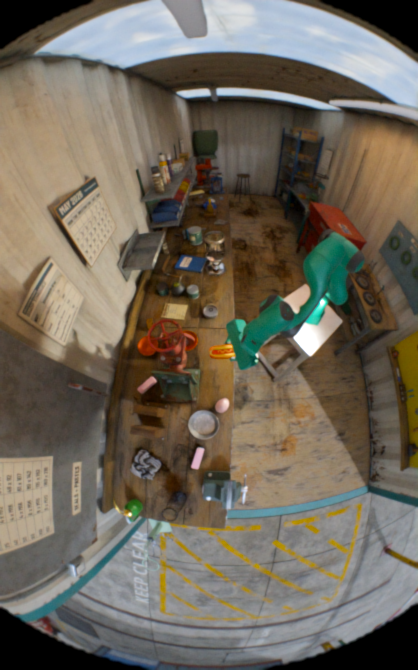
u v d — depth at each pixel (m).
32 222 0.344
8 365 0.189
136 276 1.232
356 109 0.654
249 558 0.857
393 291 1.226
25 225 0.324
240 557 0.874
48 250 0.439
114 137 0.587
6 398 0.175
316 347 1.052
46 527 0.139
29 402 0.223
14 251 0.326
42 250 0.417
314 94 0.704
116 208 0.811
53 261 0.466
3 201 0.224
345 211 1.819
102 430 0.746
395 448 0.936
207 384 0.946
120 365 0.938
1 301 0.291
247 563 0.821
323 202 2.325
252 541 0.974
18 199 0.265
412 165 0.539
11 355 0.197
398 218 0.958
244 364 0.669
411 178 0.623
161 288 1.186
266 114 1.946
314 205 1.806
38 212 0.354
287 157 2.758
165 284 1.200
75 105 0.261
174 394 0.919
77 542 0.187
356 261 0.512
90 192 0.563
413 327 1.000
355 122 0.863
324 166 1.922
